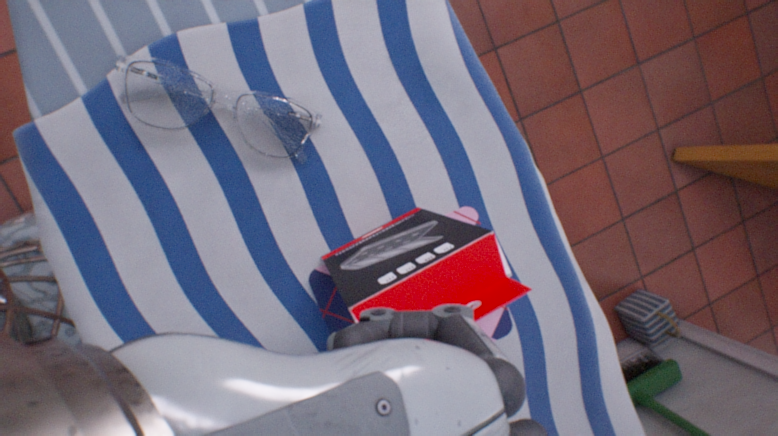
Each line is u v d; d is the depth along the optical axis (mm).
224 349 91
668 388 1313
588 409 476
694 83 1484
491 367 121
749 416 1135
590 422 480
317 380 94
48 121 339
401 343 110
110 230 359
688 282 1577
